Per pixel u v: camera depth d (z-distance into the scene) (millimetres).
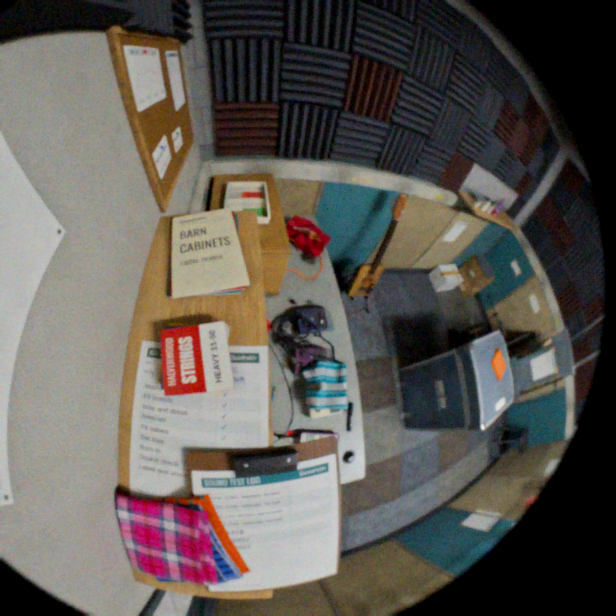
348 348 830
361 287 1509
